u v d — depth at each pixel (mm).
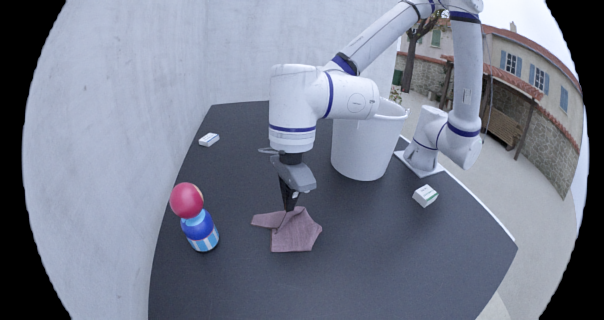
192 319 257
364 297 354
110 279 187
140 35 384
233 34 1483
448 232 506
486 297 249
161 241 414
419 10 400
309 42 1729
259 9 1419
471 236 472
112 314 119
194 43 1056
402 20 414
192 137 1132
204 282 349
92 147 233
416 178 780
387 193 687
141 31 382
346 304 341
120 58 307
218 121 1190
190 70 1045
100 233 217
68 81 108
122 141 375
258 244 474
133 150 439
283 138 363
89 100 206
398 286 370
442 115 691
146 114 527
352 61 453
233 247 454
